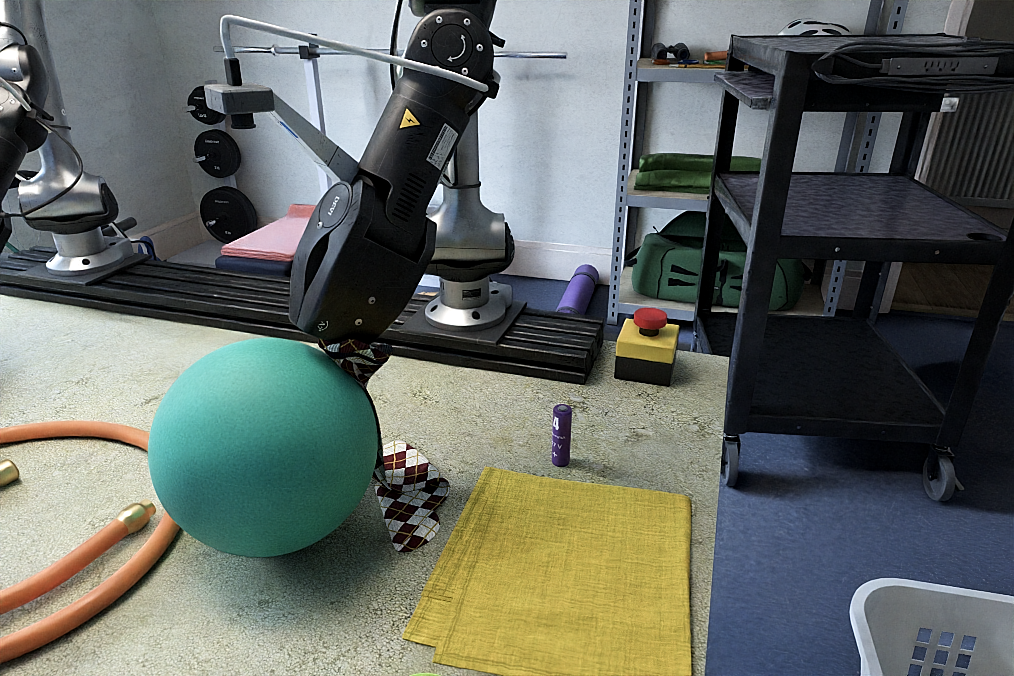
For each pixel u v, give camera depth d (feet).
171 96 11.019
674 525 1.999
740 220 5.641
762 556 5.239
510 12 8.975
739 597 4.885
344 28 9.715
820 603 4.835
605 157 9.423
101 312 3.429
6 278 3.566
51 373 2.876
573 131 9.398
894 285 9.020
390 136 1.759
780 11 8.099
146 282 3.427
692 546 1.951
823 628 4.646
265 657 1.633
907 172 6.801
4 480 2.185
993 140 11.689
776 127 4.729
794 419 5.741
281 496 1.641
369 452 1.838
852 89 4.721
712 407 2.606
